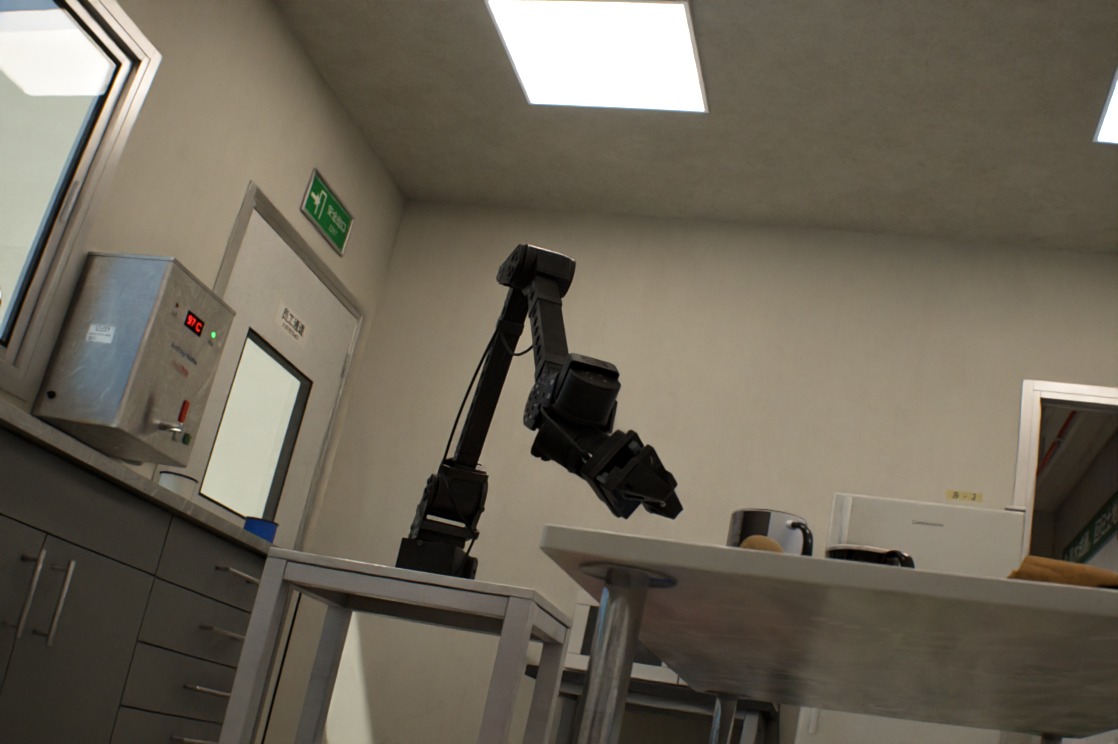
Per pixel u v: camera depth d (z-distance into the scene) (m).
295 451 4.195
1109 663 1.173
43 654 2.058
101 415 2.742
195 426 3.062
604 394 1.265
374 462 4.471
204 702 2.639
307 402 4.246
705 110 3.823
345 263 4.416
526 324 4.568
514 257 1.728
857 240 4.433
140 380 2.799
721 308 4.435
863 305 4.329
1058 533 10.416
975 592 0.961
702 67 3.613
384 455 4.474
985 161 3.799
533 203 4.726
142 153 3.113
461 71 3.880
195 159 3.367
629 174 4.357
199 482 3.593
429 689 4.095
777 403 4.251
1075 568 1.002
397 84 4.027
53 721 2.096
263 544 2.767
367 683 4.146
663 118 3.942
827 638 1.295
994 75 3.343
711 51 3.523
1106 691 1.396
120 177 3.034
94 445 2.998
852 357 4.261
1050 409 8.169
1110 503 8.261
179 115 3.256
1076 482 9.765
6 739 1.964
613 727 1.034
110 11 2.870
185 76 3.254
